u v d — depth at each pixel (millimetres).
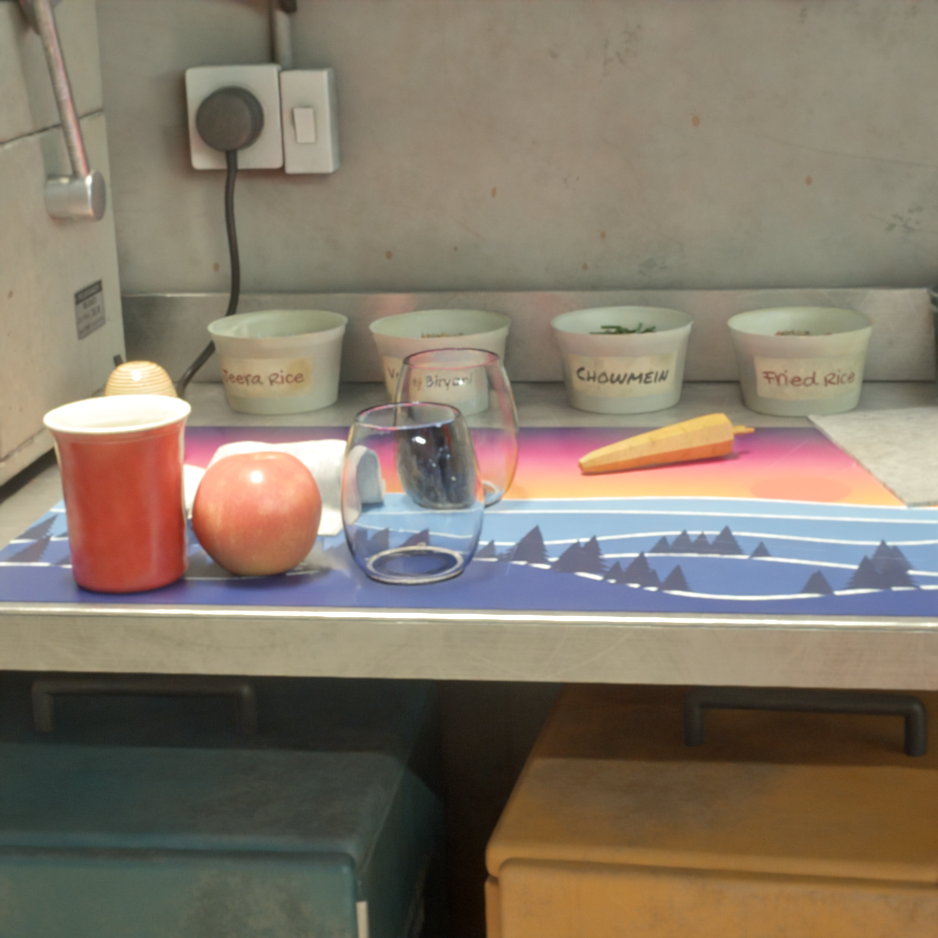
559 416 1711
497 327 1781
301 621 1268
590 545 1371
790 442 1600
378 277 1844
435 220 1822
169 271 1874
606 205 1795
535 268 1819
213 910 1420
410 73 1792
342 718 1635
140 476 1291
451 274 1833
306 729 1617
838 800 1455
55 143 1626
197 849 1439
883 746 1542
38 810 1492
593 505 1459
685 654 1234
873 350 1777
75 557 1318
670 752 1546
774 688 1660
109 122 1846
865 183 1755
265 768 1548
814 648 1220
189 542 1413
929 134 1736
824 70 1736
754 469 1531
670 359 1704
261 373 1741
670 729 1588
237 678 1606
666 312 1773
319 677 1723
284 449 1488
